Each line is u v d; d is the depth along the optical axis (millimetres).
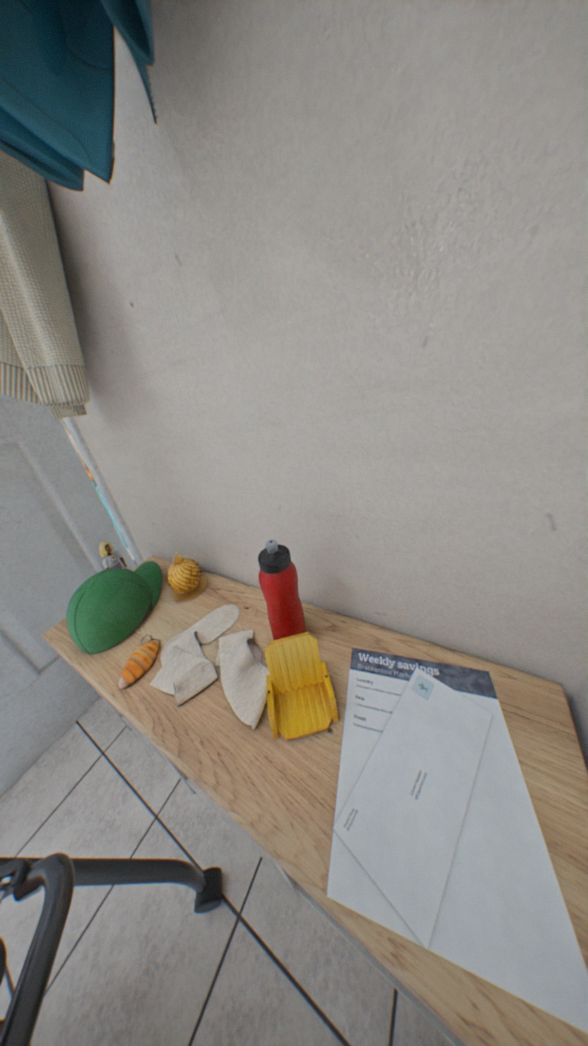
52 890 282
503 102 201
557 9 176
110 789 764
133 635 610
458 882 258
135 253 420
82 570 902
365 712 394
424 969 225
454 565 393
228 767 368
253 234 325
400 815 300
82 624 555
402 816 299
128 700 478
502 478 313
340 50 228
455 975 221
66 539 854
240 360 414
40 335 431
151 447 643
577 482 281
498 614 394
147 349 502
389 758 343
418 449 344
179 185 342
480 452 312
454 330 274
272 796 335
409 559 427
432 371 299
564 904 238
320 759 357
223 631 568
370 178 254
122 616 588
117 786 767
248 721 398
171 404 538
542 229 219
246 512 577
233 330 397
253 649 512
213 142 303
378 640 488
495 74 198
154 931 547
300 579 590
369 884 266
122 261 439
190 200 343
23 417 730
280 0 232
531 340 251
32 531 777
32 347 438
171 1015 470
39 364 446
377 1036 425
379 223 266
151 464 678
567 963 216
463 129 216
